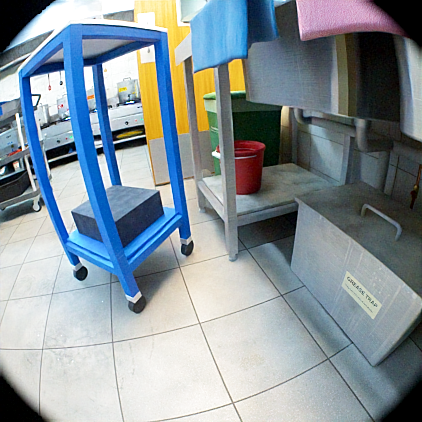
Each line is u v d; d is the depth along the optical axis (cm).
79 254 76.3
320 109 37.2
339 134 102.3
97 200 53.9
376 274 45.4
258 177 102.3
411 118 20.2
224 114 69.1
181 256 103.1
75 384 48.5
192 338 66.8
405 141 66.0
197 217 131.4
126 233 73.6
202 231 119.0
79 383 49.2
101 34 40.6
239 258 99.1
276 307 74.7
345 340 57.9
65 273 94.7
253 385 51.0
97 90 80.5
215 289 84.9
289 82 42.5
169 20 119.8
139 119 290.7
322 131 113.8
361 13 8.9
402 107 21.5
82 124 45.2
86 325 70.0
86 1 41.4
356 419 33.9
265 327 68.2
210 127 145.4
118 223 69.8
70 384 48.1
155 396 48.9
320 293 69.9
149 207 82.5
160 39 59.5
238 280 88.0
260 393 48.5
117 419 40.8
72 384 48.3
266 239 108.9
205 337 66.9
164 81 67.6
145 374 55.2
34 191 147.7
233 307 76.8
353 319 54.5
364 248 47.9
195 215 133.4
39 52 39.3
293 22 32.5
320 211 64.1
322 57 30.9
